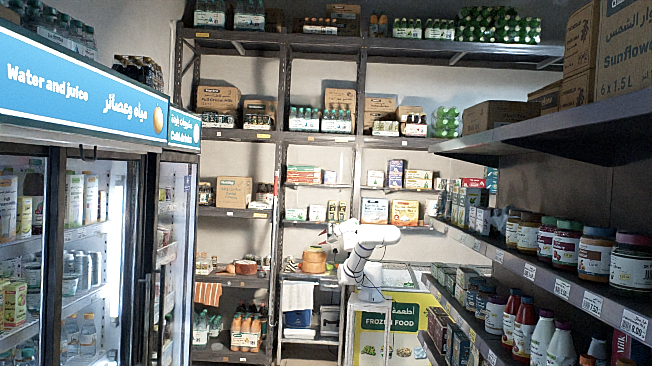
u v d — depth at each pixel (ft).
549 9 14.912
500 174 8.126
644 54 3.070
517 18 13.012
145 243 6.442
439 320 7.408
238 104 14.600
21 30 3.228
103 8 9.023
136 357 6.270
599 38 3.638
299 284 13.324
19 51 3.235
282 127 13.201
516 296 4.711
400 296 12.791
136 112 5.204
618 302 2.732
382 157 15.106
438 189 14.175
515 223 4.636
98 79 4.333
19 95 3.258
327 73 15.043
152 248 6.444
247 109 14.416
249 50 14.869
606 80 3.504
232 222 15.217
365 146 14.924
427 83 15.020
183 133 7.534
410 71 15.014
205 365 13.558
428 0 14.942
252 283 13.295
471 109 6.678
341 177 15.095
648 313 2.551
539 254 4.028
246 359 13.362
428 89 15.026
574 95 6.278
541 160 6.568
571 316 5.565
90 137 4.332
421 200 15.135
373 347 12.840
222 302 15.299
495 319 5.161
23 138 3.721
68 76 3.844
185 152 8.150
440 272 7.495
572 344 3.668
